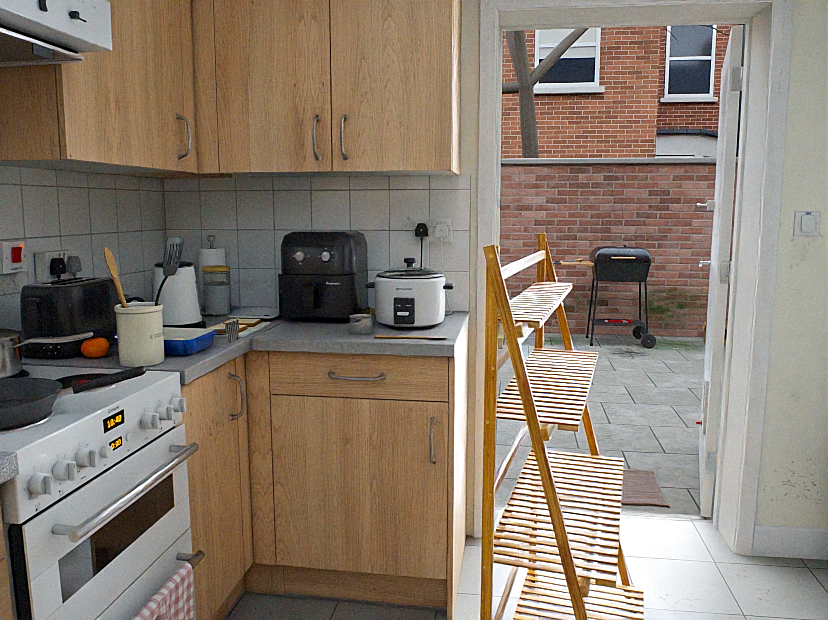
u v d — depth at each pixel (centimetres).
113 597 131.6
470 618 208.2
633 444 363.5
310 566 210.0
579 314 682.2
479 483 256.7
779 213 226.3
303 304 214.3
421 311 209.6
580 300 680.0
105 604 128.9
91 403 132.2
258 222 256.5
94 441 125.9
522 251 682.0
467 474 258.6
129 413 137.6
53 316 167.5
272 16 213.0
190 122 218.3
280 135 218.1
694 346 622.8
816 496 239.3
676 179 649.1
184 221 261.1
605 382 494.4
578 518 168.3
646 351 601.6
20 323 186.2
